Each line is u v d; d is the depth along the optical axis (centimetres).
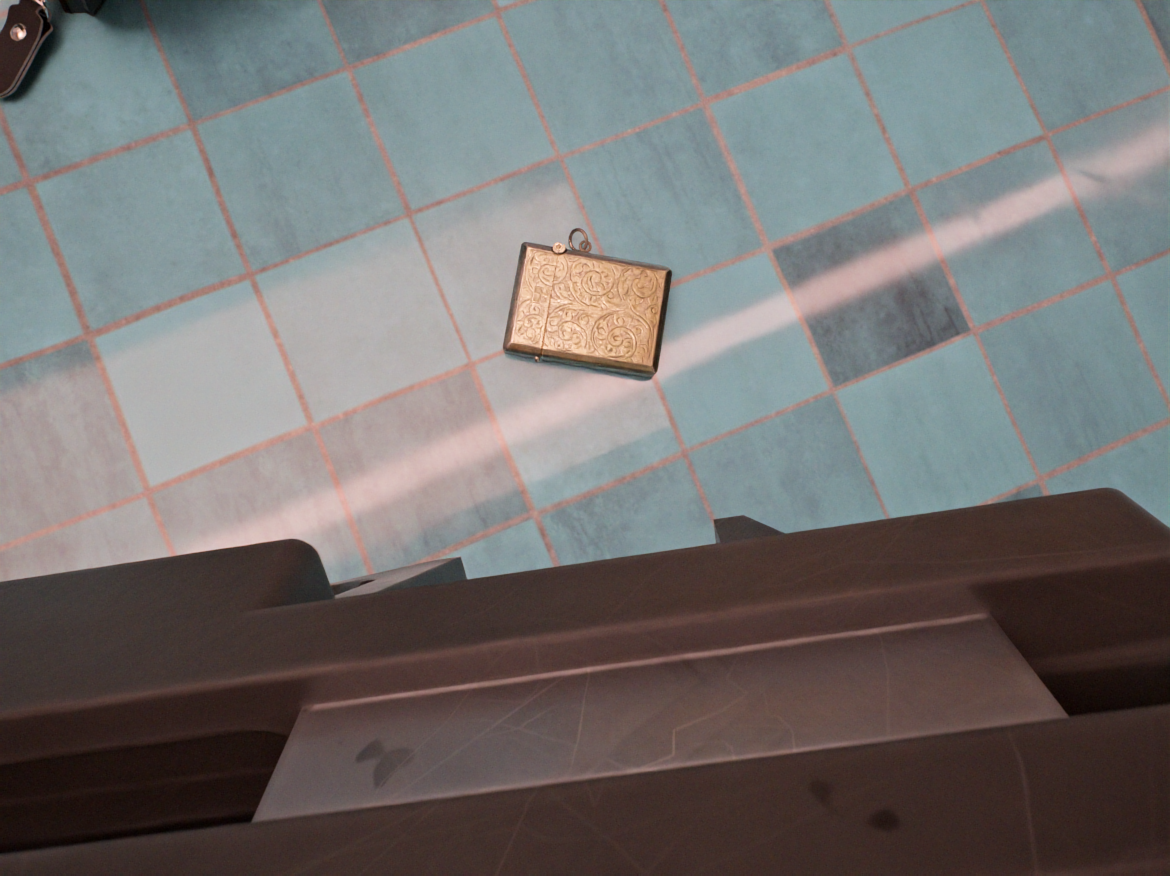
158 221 24.0
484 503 23.9
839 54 25.9
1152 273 26.0
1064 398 25.4
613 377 24.5
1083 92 26.3
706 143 25.3
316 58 24.7
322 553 23.5
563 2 25.4
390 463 23.8
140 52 24.4
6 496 23.0
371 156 24.6
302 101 24.6
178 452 23.5
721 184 25.2
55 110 24.0
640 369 23.7
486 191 24.7
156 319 23.7
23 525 23.0
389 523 23.7
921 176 25.7
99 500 23.2
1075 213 26.0
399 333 24.2
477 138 24.8
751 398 24.7
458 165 24.7
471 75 25.0
